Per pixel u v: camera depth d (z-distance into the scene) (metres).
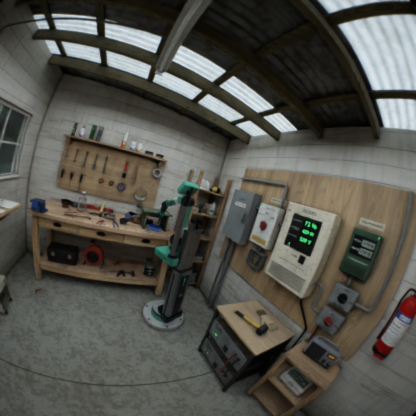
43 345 0.666
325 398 0.542
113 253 2.248
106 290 1.784
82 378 0.616
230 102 1.379
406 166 0.588
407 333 0.328
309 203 1.288
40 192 1.593
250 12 0.483
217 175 2.701
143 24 0.685
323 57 0.585
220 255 2.241
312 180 1.291
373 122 0.680
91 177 1.837
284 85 0.943
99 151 1.855
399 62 0.234
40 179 1.561
